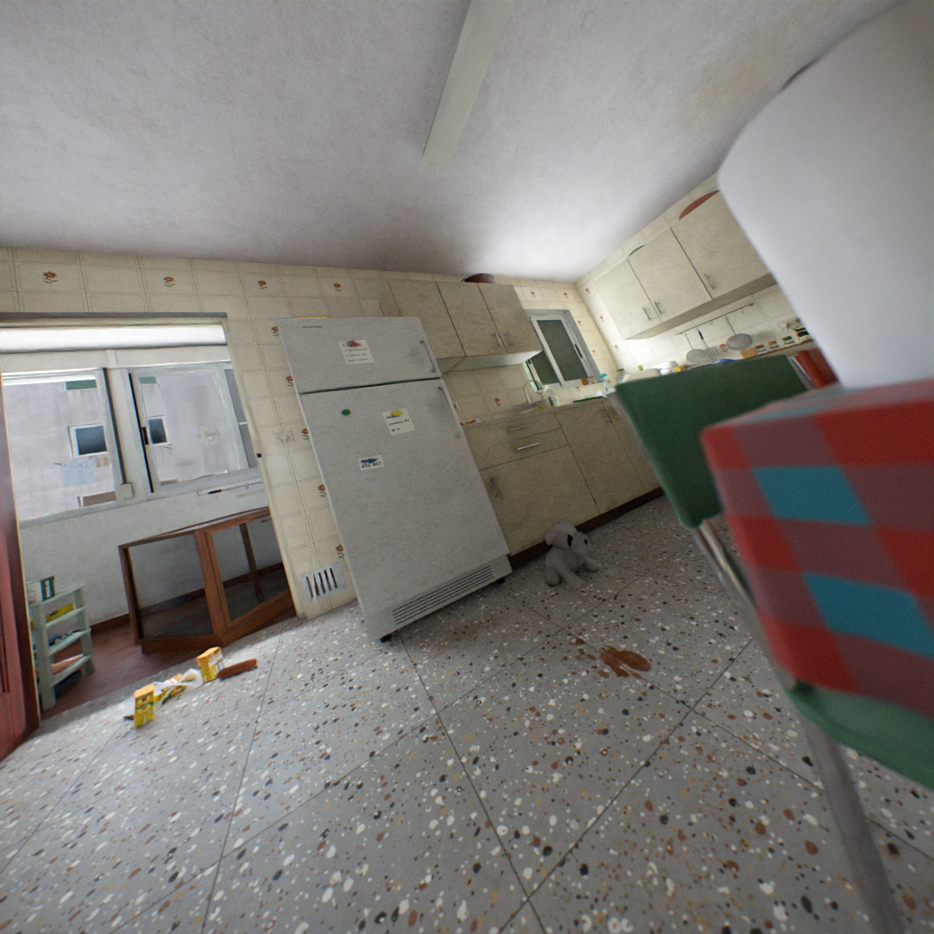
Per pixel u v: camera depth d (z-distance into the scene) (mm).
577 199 2032
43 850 657
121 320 1589
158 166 1271
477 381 2321
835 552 127
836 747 251
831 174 157
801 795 468
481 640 1010
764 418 147
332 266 2123
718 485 165
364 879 489
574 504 1680
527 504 1561
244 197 1488
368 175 1524
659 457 303
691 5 1154
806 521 134
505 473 1567
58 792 799
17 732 1024
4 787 860
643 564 1248
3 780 887
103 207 1381
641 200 2193
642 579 1143
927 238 139
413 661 985
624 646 842
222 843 589
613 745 600
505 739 662
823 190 161
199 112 1128
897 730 218
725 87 1504
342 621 1365
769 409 179
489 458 1558
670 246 2111
